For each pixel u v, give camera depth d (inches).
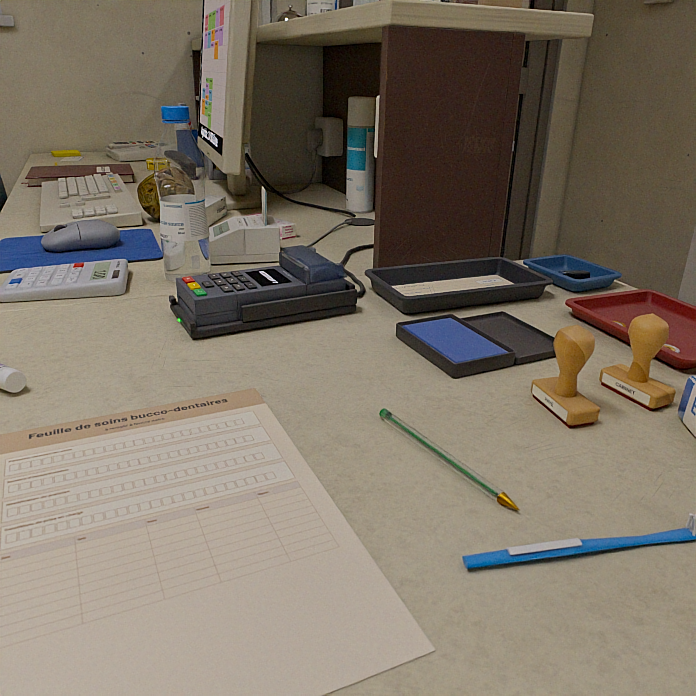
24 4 71.04
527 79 100.19
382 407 20.59
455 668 11.59
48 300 29.11
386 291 29.62
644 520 15.61
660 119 89.47
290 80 56.31
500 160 34.35
